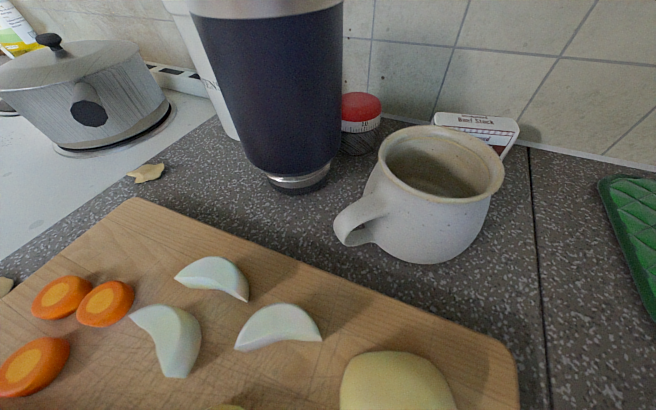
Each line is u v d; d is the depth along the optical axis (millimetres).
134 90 340
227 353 145
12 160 350
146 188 278
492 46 245
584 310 171
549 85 247
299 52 139
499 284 186
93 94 218
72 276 171
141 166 288
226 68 147
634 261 184
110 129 335
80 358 147
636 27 195
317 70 153
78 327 159
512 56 243
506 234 215
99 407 131
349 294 165
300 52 139
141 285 177
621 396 140
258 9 119
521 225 220
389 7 260
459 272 194
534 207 235
